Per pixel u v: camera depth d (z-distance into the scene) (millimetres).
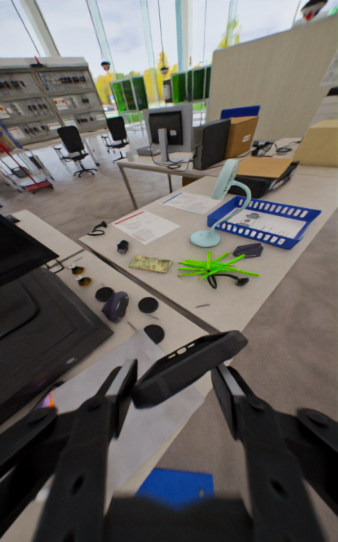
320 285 1175
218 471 652
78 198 2856
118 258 608
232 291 457
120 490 242
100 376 346
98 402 63
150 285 503
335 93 934
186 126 1127
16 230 288
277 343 946
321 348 905
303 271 1276
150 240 663
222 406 78
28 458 50
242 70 2236
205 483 629
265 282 466
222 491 619
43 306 388
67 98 3610
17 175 3497
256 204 771
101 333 357
